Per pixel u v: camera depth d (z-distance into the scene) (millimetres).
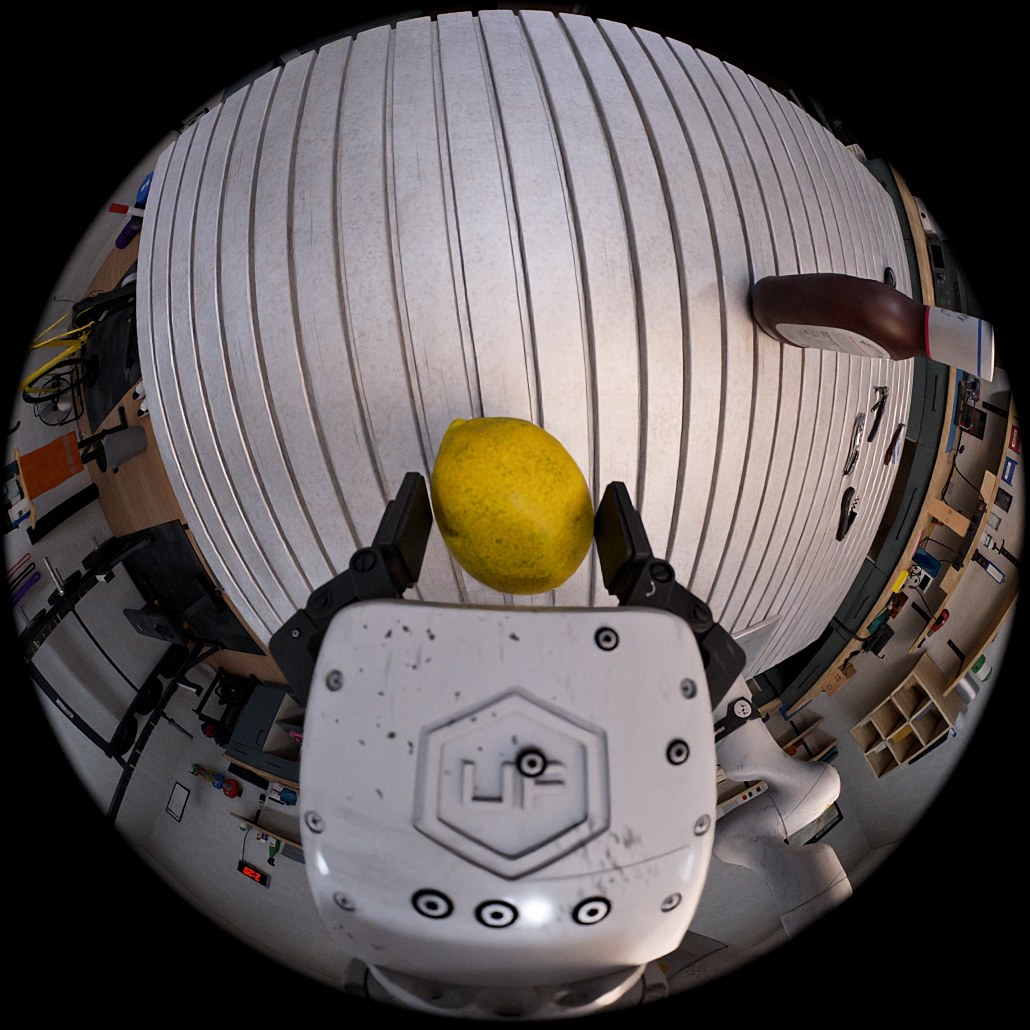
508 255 174
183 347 153
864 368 208
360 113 75
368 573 86
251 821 794
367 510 261
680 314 198
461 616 64
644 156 121
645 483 271
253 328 169
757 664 529
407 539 102
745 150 89
